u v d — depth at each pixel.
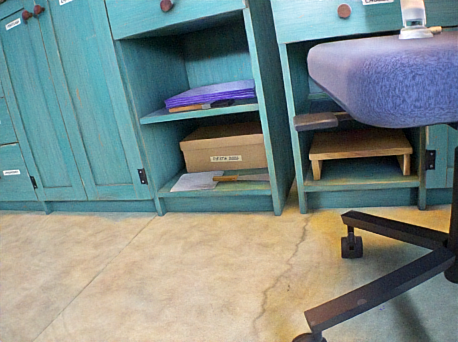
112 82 1.007
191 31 1.277
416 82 0.251
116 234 1.091
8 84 1.154
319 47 0.519
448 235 0.509
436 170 0.806
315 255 0.799
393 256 0.727
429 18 0.686
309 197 1.004
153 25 0.900
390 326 0.549
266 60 0.954
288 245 0.861
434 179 0.816
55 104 1.111
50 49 1.037
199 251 0.913
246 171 1.156
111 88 1.016
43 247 1.086
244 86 1.071
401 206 0.919
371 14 0.729
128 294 0.785
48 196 1.291
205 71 1.344
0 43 1.100
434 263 0.487
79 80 1.053
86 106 1.081
